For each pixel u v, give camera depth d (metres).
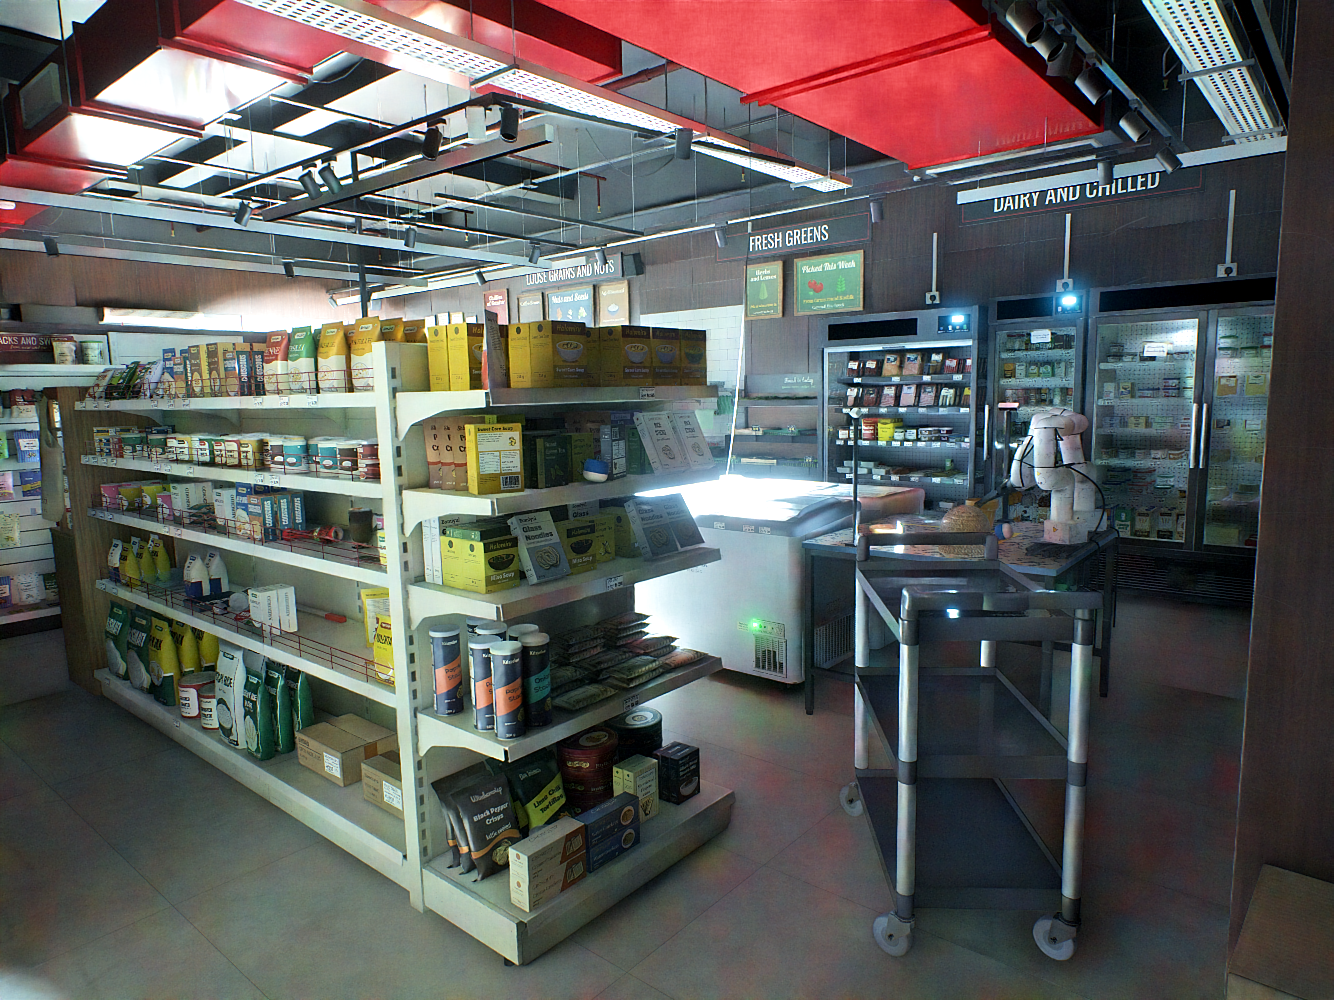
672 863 2.514
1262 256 5.308
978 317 5.746
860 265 7.038
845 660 4.401
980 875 2.178
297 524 2.990
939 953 2.115
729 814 2.731
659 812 2.572
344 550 2.735
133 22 3.761
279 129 6.615
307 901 2.394
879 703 2.454
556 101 3.800
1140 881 2.399
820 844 2.632
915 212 6.706
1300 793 0.953
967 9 3.541
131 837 2.770
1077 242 5.978
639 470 2.436
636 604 4.473
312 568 2.607
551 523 2.258
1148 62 5.576
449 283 9.026
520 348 2.148
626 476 2.404
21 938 2.257
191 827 2.826
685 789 2.633
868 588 2.439
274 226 5.938
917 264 6.746
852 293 7.126
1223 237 5.426
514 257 7.566
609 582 2.235
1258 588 0.956
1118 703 3.729
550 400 2.036
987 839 2.349
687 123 4.232
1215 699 3.750
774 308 7.637
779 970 2.066
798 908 2.311
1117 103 5.211
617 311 8.877
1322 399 0.899
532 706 2.119
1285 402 0.920
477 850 2.231
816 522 3.897
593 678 2.455
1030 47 4.146
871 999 1.961
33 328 5.475
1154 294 5.110
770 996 1.978
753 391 7.858
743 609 4.017
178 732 3.484
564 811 2.445
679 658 2.581
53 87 4.447
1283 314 0.912
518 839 2.319
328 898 2.406
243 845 2.704
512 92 4.517
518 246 9.768
